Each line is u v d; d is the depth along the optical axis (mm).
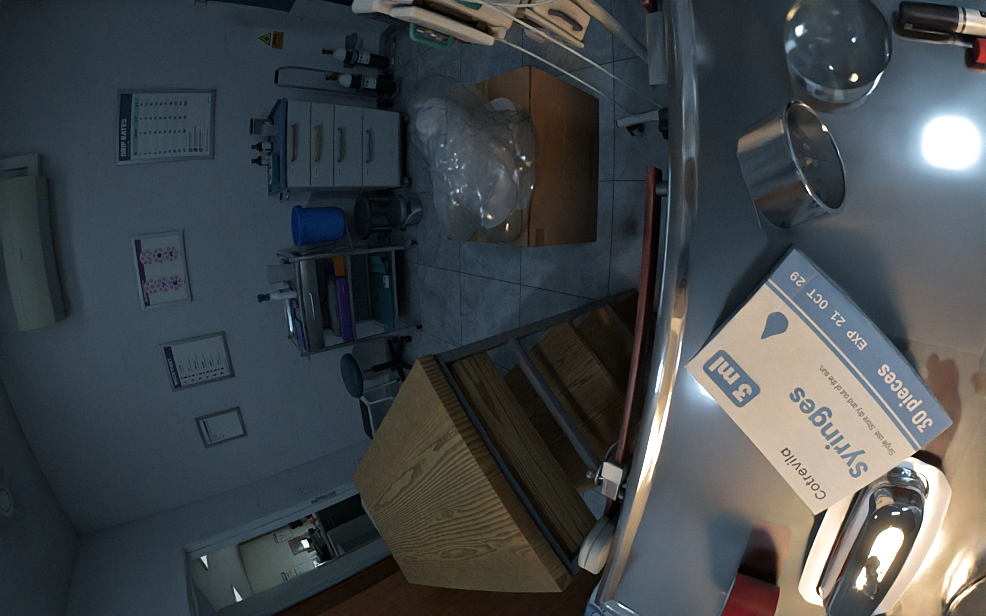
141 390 1543
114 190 1291
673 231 288
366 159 2060
